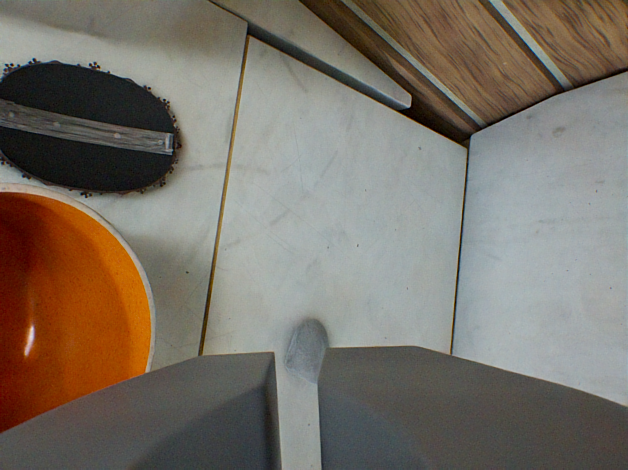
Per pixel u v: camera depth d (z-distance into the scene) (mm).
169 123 274
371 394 66
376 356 88
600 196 377
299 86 339
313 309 341
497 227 421
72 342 224
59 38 251
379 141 383
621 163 372
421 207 410
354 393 67
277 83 329
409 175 402
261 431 74
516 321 398
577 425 55
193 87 293
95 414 64
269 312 320
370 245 374
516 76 405
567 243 385
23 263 235
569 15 354
